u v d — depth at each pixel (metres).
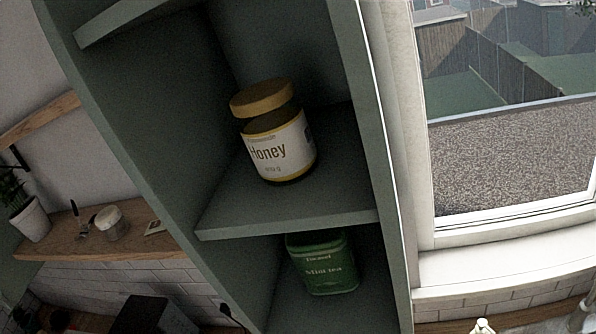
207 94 0.428
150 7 0.204
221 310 0.988
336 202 0.310
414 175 0.742
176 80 0.363
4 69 0.591
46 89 0.610
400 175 0.600
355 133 0.411
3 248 0.757
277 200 0.345
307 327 0.450
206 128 0.413
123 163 0.283
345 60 0.194
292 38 0.463
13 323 1.330
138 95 0.298
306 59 0.480
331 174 0.352
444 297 0.765
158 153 0.316
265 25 0.457
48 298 1.500
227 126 0.469
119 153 0.276
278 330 0.461
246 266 0.452
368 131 0.222
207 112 0.421
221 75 0.475
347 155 0.373
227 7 0.448
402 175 0.599
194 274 0.939
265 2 0.436
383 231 0.280
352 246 0.469
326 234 0.429
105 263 1.023
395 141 0.558
